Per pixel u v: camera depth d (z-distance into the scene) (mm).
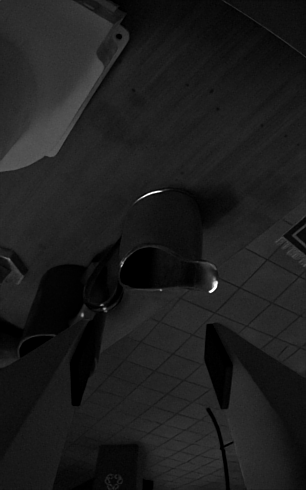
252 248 1635
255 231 378
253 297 1814
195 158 335
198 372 2219
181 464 3197
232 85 293
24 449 51
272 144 321
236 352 90
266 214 365
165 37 272
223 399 90
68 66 219
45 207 374
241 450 75
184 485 3619
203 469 3274
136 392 2394
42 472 60
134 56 283
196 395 2386
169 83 295
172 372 2230
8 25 202
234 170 339
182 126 317
